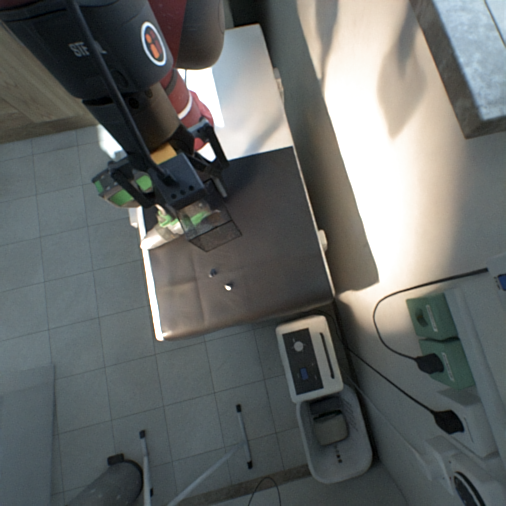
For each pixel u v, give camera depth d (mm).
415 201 436
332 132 768
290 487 1189
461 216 341
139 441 1331
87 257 1490
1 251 1489
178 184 225
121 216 1535
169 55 189
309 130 1039
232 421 1354
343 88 614
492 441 365
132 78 172
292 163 675
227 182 663
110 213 1537
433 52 257
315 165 1083
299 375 899
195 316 601
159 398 1367
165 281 618
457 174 330
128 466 1269
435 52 255
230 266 626
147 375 1386
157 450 1325
